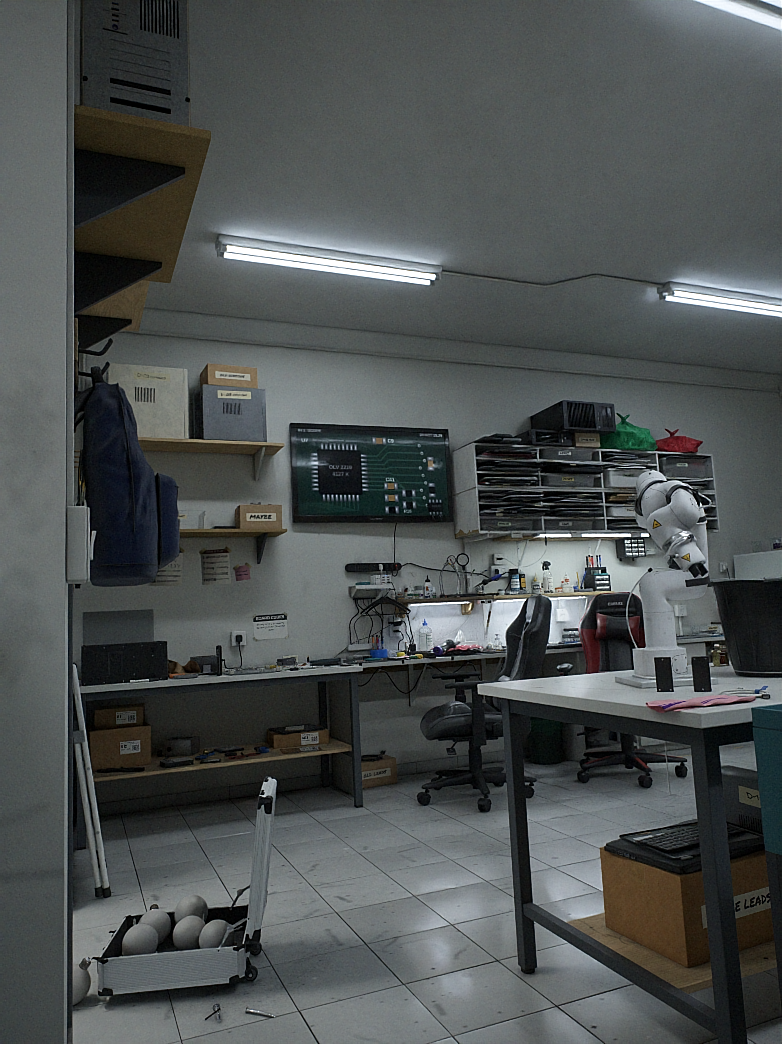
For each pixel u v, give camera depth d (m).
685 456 5.689
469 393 5.509
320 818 3.963
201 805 4.377
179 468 4.652
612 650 4.926
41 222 1.167
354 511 4.990
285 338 5.023
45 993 1.039
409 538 5.180
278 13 2.473
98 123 1.449
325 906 2.747
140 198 1.571
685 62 2.790
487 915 2.593
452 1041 1.842
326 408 5.070
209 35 2.551
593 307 5.042
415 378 5.356
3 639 1.074
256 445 4.593
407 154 3.265
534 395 5.725
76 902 2.914
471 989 2.091
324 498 4.931
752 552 6.364
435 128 3.099
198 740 4.375
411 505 5.135
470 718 4.057
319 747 4.316
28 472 1.115
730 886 1.528
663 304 5.050
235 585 4.690
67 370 1.229
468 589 5.277
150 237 1.882
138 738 4.040
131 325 3.090
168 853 3.482
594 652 4.926
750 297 4.945
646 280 4.655
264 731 4.644
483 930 2.473
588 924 2.033
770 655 2.071
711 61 2.792
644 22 2.588
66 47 1.232
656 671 1.879
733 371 6.549
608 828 3.532
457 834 3.555
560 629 5.545
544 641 4.186
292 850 3.435
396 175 3.416
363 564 4.990
